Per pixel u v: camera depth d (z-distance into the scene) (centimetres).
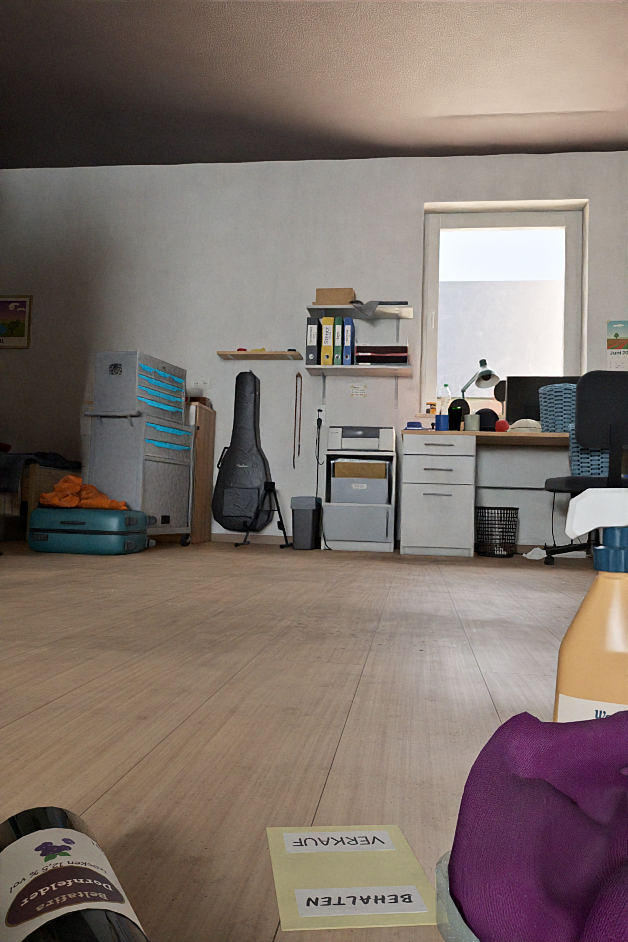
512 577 313.3
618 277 506.2
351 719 95.0
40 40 408.4
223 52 414.1
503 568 362.7
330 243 533.4
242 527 513.7
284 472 528.3
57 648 134.3
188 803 66.8
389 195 529.8
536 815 33.7
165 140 516.8
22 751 79.1
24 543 442.2
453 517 446.5
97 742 82.8
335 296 507.1
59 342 555.7
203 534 511.8
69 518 367.7
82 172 561.1
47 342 557.0
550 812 34.2
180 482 454.6
